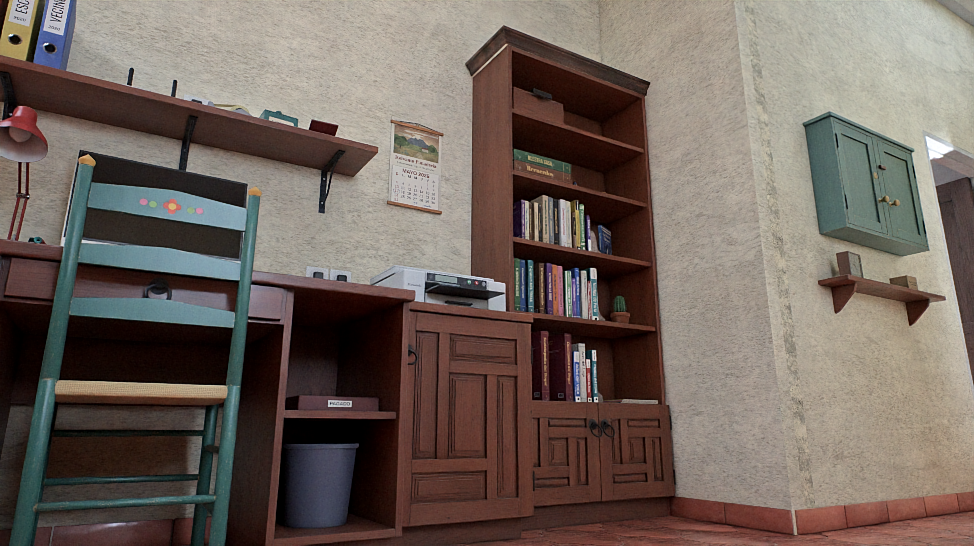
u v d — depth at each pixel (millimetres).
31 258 1380
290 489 1721
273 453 1564
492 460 2015
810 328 2460
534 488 2068
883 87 3275
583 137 2847
